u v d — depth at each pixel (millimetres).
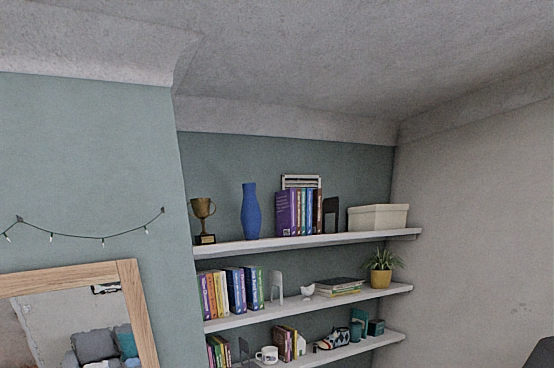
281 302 1405
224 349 1346
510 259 1218
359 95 1095
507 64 917
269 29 693
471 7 655
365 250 1713
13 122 658
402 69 920
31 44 613
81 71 672
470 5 649
